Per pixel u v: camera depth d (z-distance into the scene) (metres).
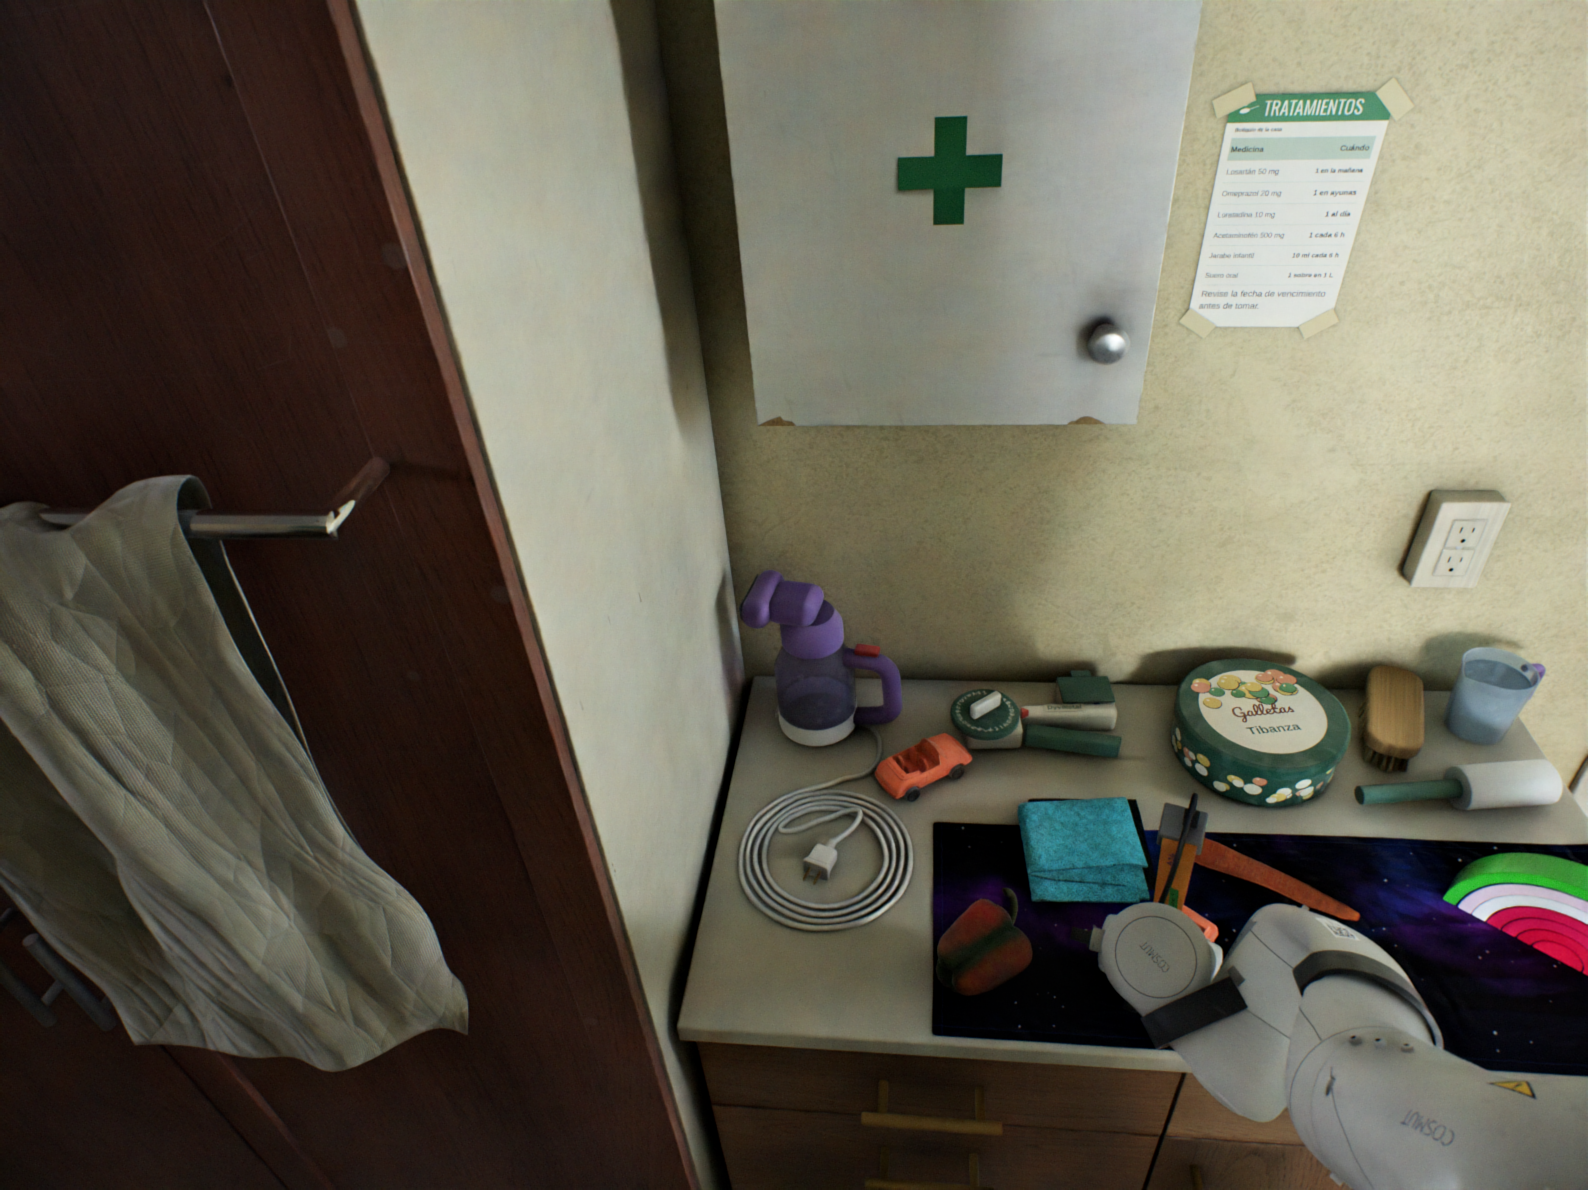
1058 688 1.244
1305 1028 0.545
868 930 1.010
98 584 0.504
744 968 0.983
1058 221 0.800
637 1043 0.896
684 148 0.946
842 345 0.883
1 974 0.846
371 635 0.628
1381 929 0.977
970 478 1.133
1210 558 1.167
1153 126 0.752
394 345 0.494
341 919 0.682
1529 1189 0.385
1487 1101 0.415
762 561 1.233
